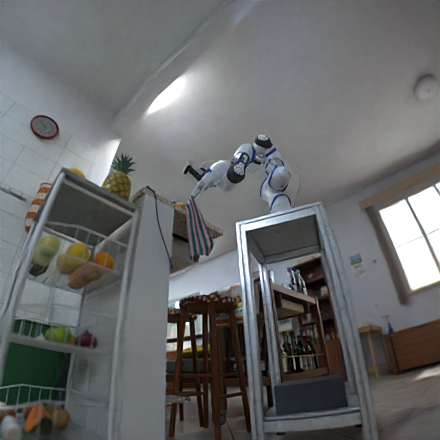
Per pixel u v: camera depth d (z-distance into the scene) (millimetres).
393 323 2842
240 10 1643
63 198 796
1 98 1623
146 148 3131
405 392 1199
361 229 3748
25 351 730
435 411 680
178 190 3843
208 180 1231
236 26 1983
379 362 2733
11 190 1492
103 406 597
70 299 1160
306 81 2453
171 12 1846
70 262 667
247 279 964
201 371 1599
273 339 1133
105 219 912
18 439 342
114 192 858
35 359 743
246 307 903
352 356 675
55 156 1888
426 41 1947
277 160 1488
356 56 2185
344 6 1787
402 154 3326
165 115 2751
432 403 795
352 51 2145
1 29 1664
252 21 1947
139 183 3664
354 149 3260
